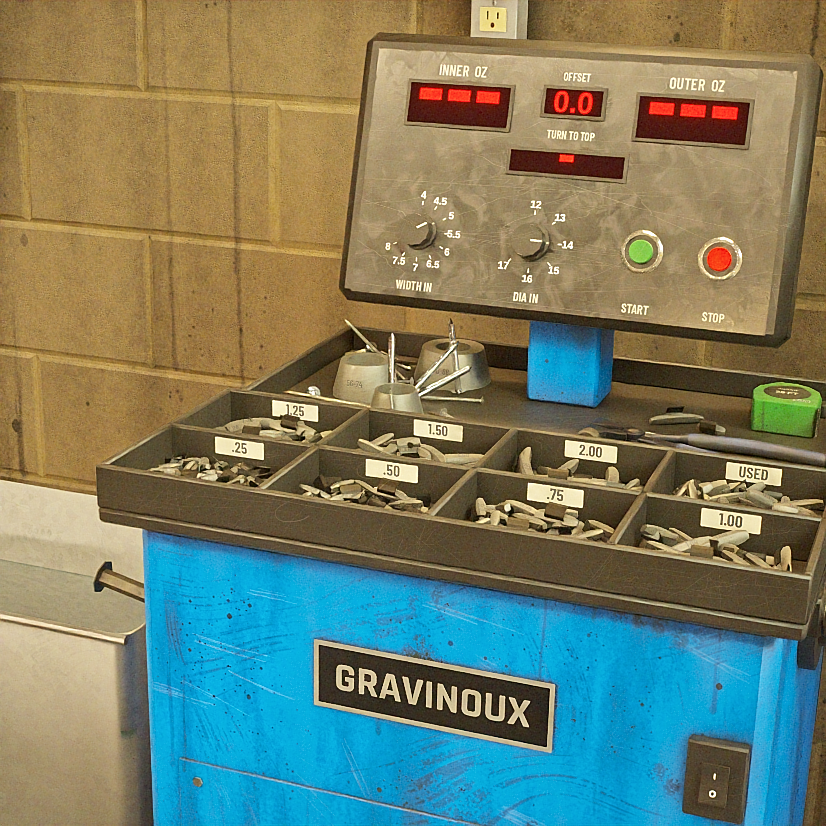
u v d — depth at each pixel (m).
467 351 1.745
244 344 2.234
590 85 1.577
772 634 1.184
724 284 1.532
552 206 1.590
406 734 1.364
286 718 1.405
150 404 2.320
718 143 1.531
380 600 1.335
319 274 2.160
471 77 1.619
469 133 1.620
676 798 1.287
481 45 1.616
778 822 1.439
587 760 1.307
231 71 2.120
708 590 1.193
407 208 1.643
